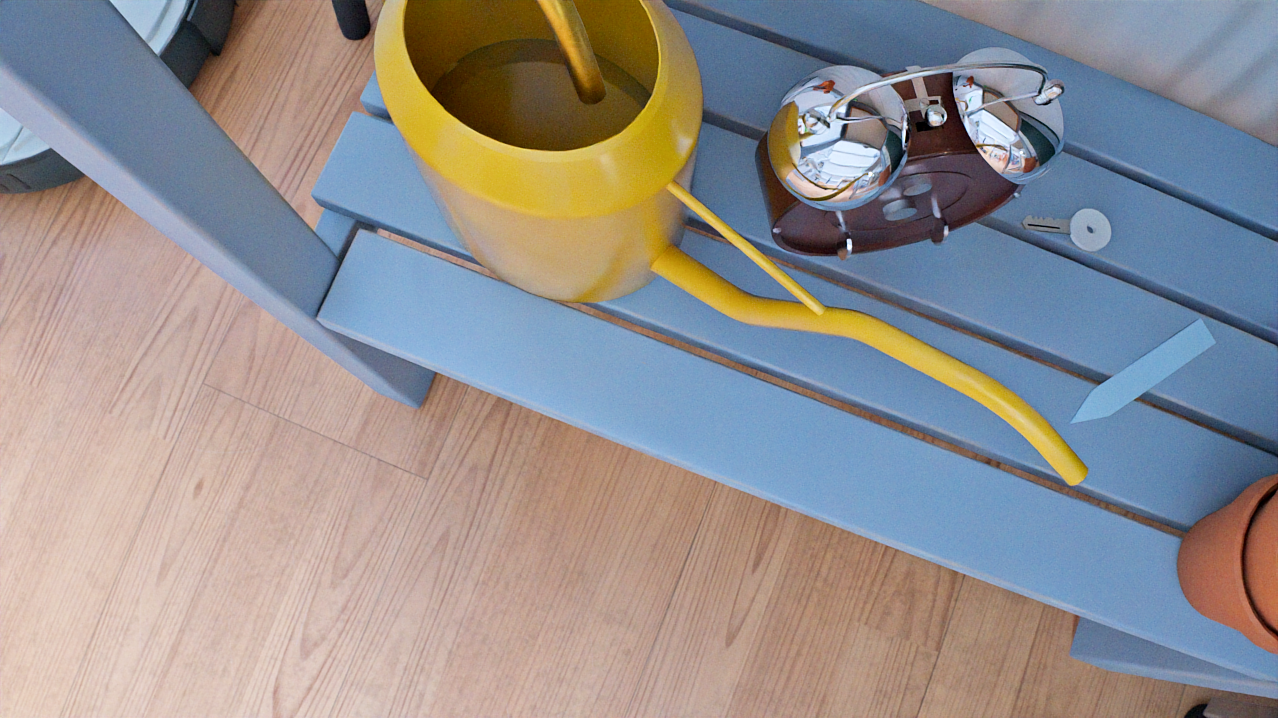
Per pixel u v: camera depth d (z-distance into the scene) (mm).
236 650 654
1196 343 448
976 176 386
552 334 451
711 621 660
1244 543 361
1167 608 419
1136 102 482
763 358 448
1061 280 457
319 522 676
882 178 341
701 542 673
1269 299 455
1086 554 425
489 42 449
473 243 422
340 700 646
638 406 443
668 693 648
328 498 680
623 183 338
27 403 697
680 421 441
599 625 659
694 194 468
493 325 453
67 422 693
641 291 456
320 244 433
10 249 728
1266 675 410
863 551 671
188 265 723
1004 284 457
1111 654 588
